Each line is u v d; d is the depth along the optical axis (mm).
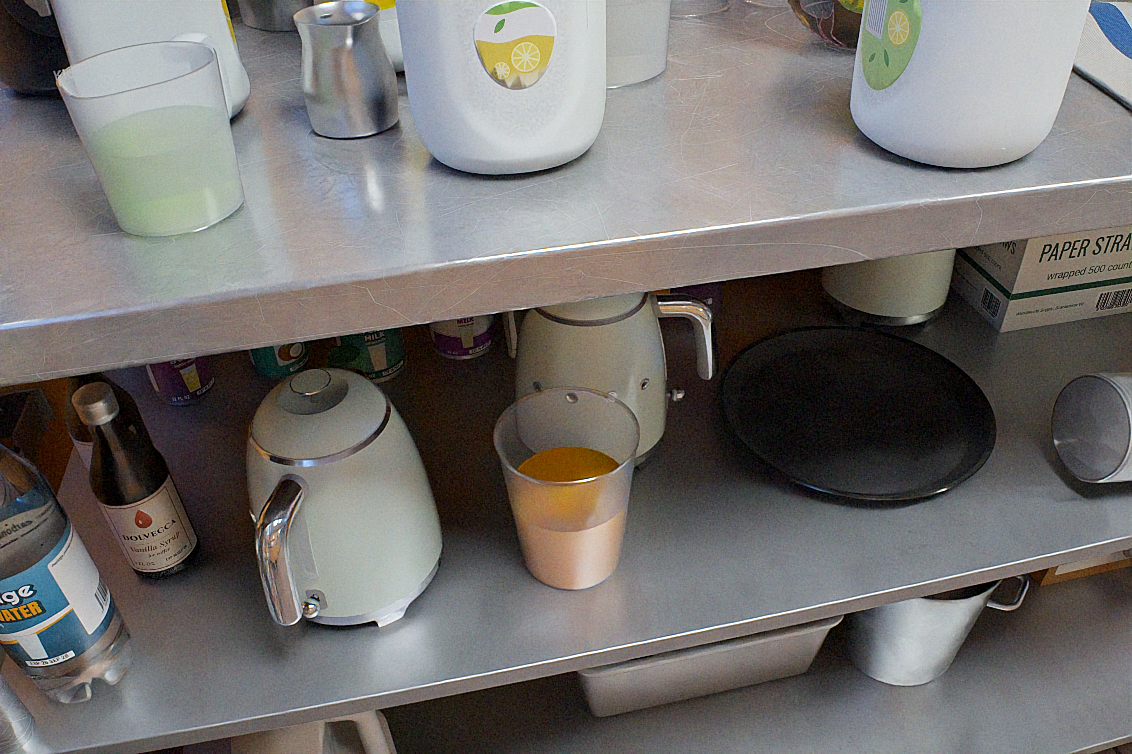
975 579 755
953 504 812
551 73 468
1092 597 1228
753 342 988
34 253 459
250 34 761
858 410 914
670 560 772
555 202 481
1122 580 1249
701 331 812
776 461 858
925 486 822
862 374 962
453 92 469
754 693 1133
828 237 472
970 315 1054
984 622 1204
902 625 1046
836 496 825
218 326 428
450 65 460
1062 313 1027
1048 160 509
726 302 1092
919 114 479
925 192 479
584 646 705
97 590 647
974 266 1052
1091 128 546
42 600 599
